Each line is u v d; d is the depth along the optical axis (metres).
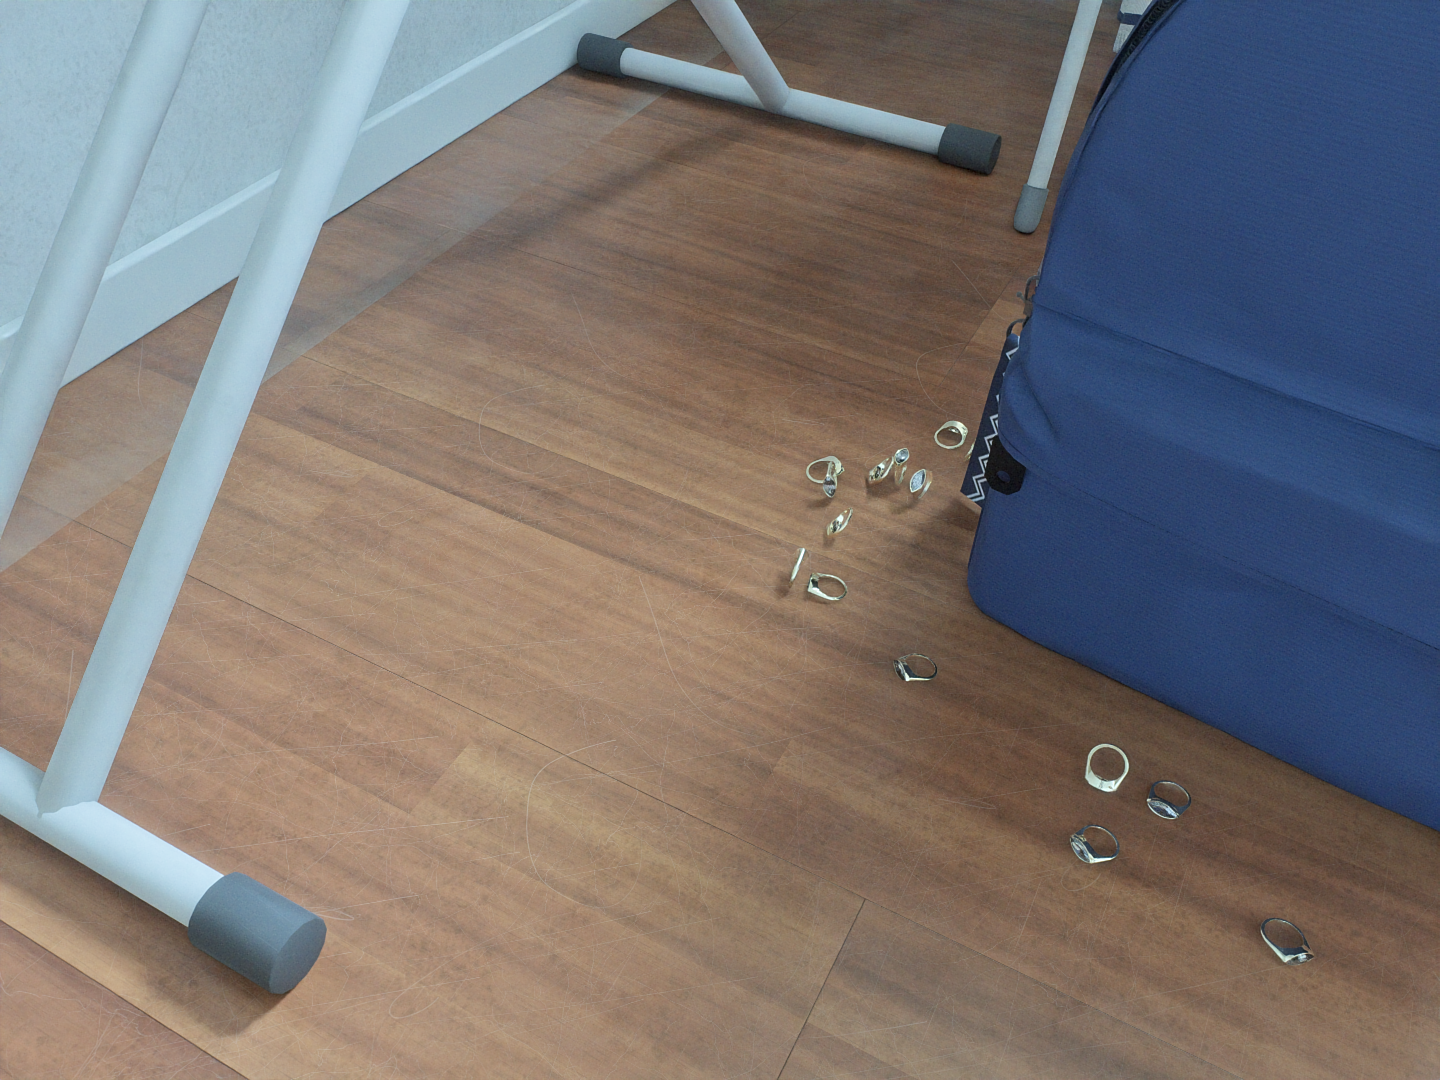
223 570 0.685
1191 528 0.535
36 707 0.611
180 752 0.594
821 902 0.547
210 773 0.586
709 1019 0.506
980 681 0.645
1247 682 0.583
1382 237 0.446
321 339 0.851
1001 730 0.621
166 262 0.840
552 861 0.557
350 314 0.875
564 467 0.760
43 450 0.755
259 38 0.860
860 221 1.000
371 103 0.984
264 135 0.895
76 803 0.538
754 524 0.728
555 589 0.683
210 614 0.660
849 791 0.591
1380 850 0.577
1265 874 0.565
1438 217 0.432
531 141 1.085
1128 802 0.592
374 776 0.588
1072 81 0.933
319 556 0.695
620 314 0.887
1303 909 0.553
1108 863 0.567
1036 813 0.585
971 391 0.833
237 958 0.493
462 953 0.523
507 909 0.539
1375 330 0.470
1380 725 0.553
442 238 0.957
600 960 0.523
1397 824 0.588
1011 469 0.592
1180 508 0.533
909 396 0.827
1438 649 0.497
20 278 0.758
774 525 0.728
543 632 0.659
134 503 0.722
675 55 1.236
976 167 1.060
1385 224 0.443
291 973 0.502
